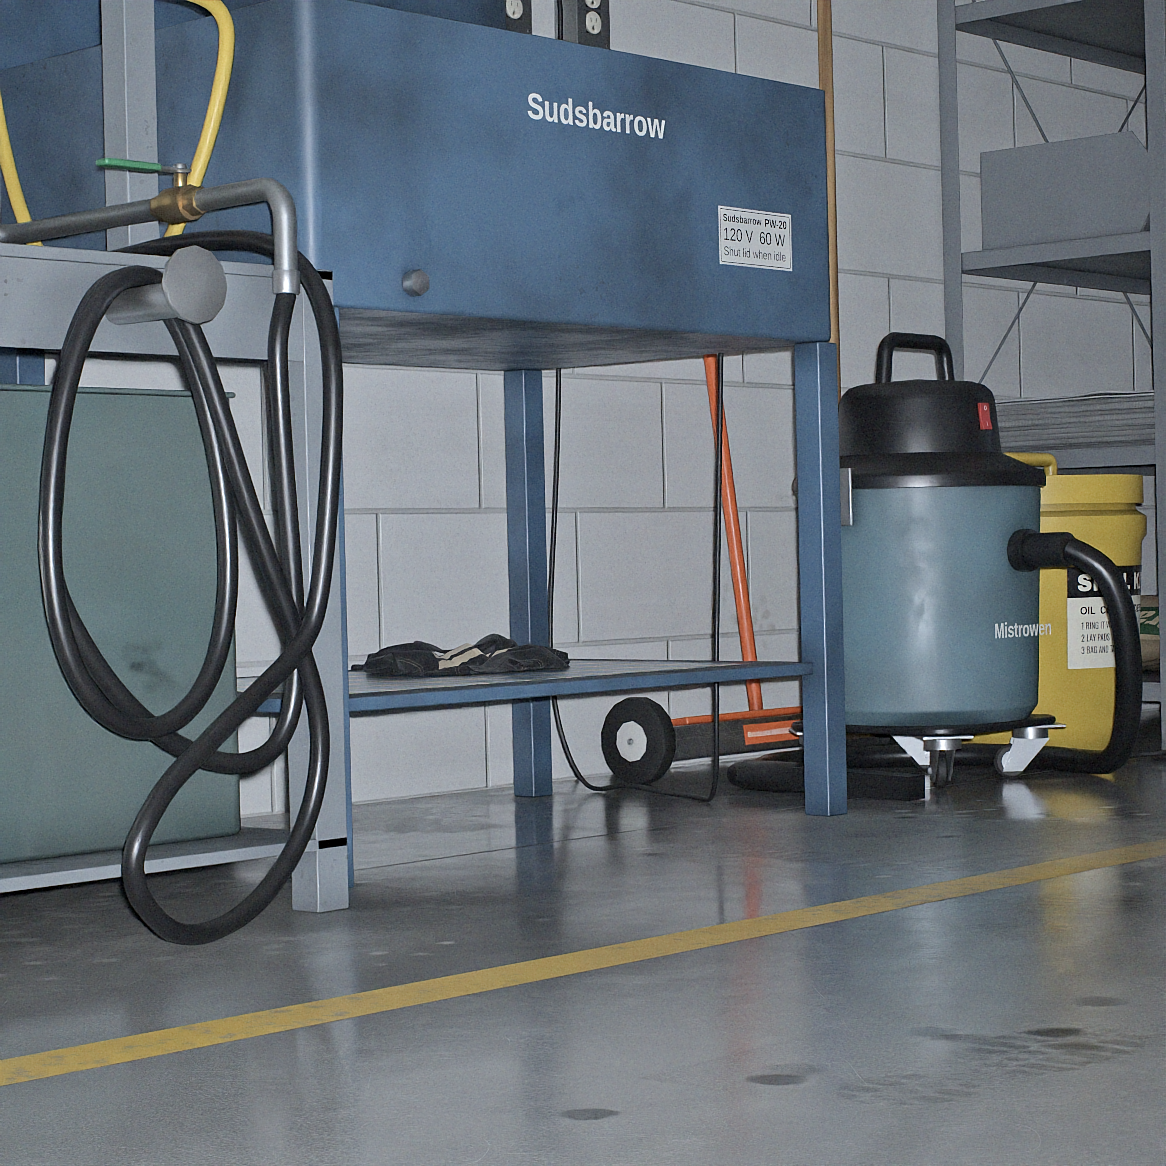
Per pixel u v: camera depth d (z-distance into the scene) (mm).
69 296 2249
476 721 3719
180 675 2448
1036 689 3640
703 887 2580
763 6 4221
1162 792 3432
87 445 2371
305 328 2450
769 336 3153
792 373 4267
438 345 3145
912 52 4527
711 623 4108
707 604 4101
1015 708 3582
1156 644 4389
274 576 2354
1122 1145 1427
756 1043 1754
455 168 2758
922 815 3218
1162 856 2735
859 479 3545
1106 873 2607
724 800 3478
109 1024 1885
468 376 3714
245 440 3408
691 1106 1559
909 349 4511
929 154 4562
